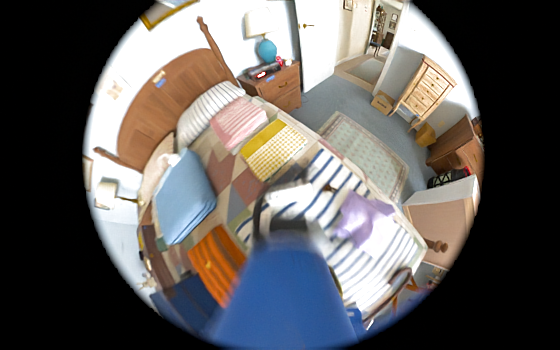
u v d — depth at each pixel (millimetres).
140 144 476
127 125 308
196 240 352
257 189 414
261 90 811
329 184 371
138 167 523
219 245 271
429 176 663
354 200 317
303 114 1330
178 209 308
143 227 593
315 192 372
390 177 830
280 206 373
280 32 760
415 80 480
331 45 1057
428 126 681
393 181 806
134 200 483
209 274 214
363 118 1166
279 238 83
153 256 449
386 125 1068
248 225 360
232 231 359
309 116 1302
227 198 418
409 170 793
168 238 263
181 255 314
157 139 616
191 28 296
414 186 708
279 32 755
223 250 263
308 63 1091
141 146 492
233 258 256
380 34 1963
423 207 421
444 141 451
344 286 197
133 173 511
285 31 773
